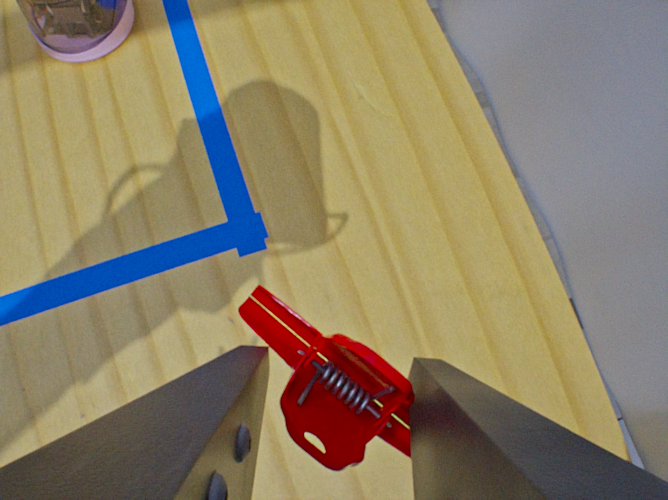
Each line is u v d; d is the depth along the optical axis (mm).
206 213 340
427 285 346
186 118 357
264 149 358
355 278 341
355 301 337
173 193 341
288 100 371
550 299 355
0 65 351
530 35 320
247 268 334
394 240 352
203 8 385
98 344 309
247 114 364
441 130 380
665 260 264
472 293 349
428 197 364
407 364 330
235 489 75
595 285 329
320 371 111
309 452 92
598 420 335
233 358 99
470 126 385
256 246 338
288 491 300
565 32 287
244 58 376
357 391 113
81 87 354
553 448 58
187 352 315
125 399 302
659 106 239
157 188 341
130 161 343
